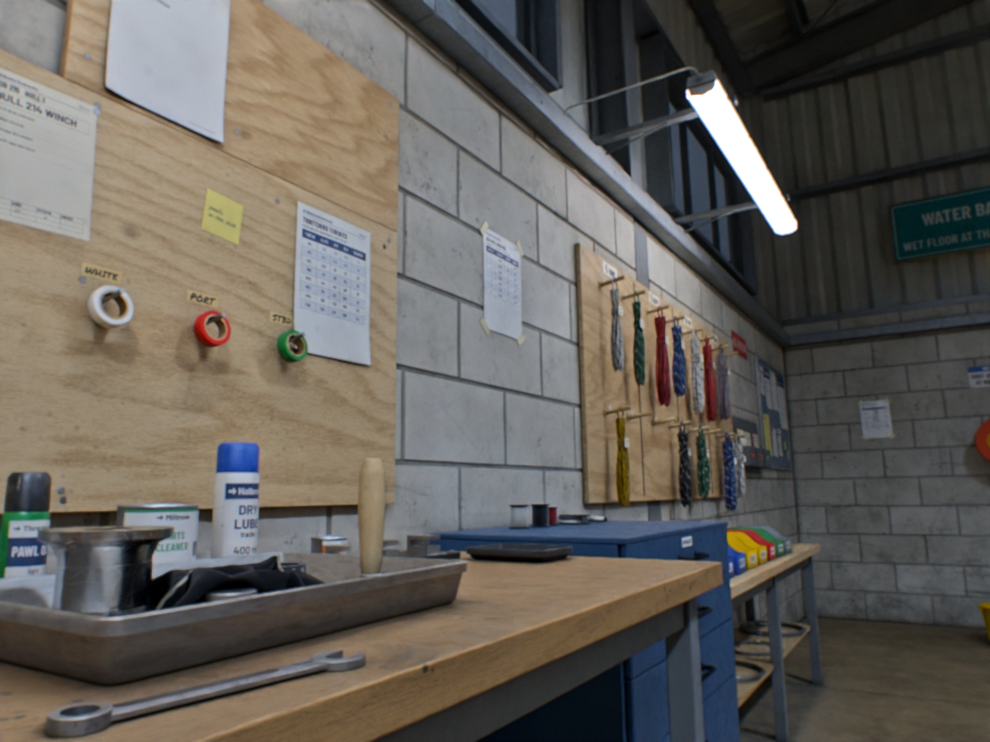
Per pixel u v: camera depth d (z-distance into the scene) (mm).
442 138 1860
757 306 4841
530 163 2284
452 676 527
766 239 6372
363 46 1620
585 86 3320
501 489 1929
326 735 418
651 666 1401
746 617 3859
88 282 1003
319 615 595
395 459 1570
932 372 5342
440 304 1774
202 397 1143
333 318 1413
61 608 590
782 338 5608
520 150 2234
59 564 602
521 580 969
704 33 5519
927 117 5760
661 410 3061
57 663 468
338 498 1378
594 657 842
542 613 703
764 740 2837
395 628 634
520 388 2074
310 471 1324
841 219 6020
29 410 919
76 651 455
